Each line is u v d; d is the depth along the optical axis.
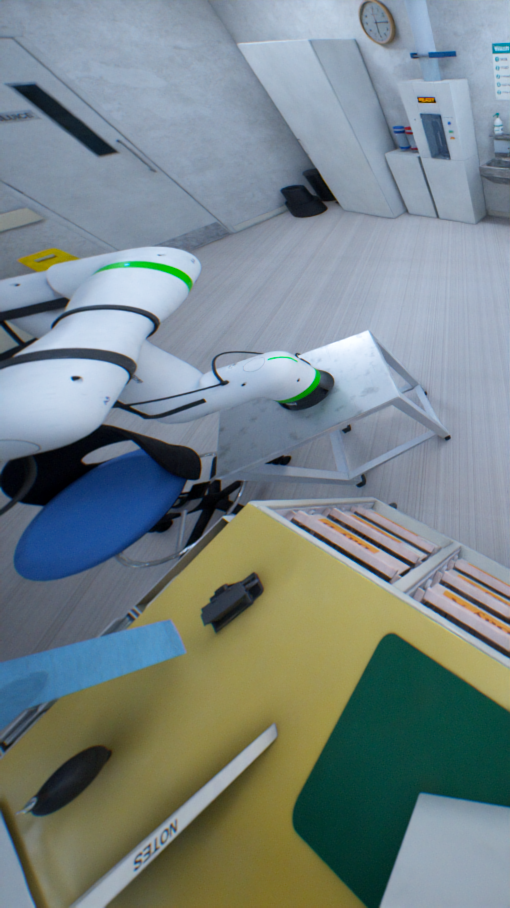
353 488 1.377
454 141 2.589
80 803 0.416
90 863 0.385
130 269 0.518
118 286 0.479
